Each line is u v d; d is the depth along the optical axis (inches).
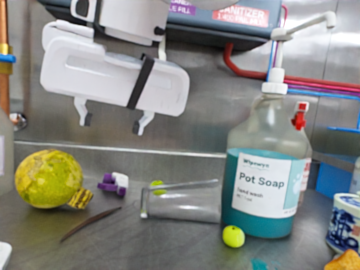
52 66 11.99
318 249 16.74
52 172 16.89
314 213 22.80
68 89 12.64
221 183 28.18
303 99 28.98
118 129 26.39
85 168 25.62
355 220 15.52
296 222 20.52
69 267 12.58
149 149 27.26
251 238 17.25
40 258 13.04
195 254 14.76
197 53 26.27
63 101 25.10
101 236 15.60
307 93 27.04
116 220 17.81
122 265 13.13
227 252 15.30
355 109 30.22
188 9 20.65
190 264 13.80
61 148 24.93
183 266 13.57
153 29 11.63
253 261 14.66
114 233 16.10
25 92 24.43
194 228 17.84
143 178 26.73
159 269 13.12
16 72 24.02
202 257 14.54
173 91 13.94
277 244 16.82
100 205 19.93
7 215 16.97
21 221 16.39
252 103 28.12
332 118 29.97
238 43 23.69
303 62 28.20
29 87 24.41
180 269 13.30
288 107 28.86
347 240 15.88
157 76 13.46
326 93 29.30
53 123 25.30
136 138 26.84
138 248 14.77
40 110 24.91
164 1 11.38
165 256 14.28
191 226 18.09
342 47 28.61
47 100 24.85
